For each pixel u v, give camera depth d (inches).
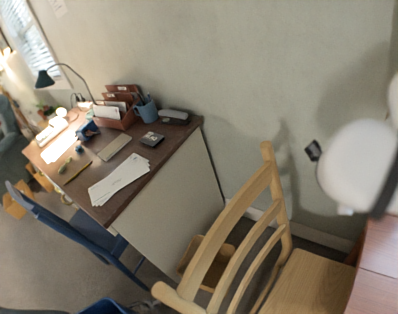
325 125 26.15
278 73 25.13
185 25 27.15
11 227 73.75
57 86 66.30
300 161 32.85
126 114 40.30
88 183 32.65
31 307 46.99
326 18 17.64
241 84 29.37
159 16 28.08
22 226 72.56
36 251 62.03
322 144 28.36
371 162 5.55
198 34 27.20
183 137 34.99
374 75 18.43
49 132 49.17
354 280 14.93
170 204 37.50
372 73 18.44
